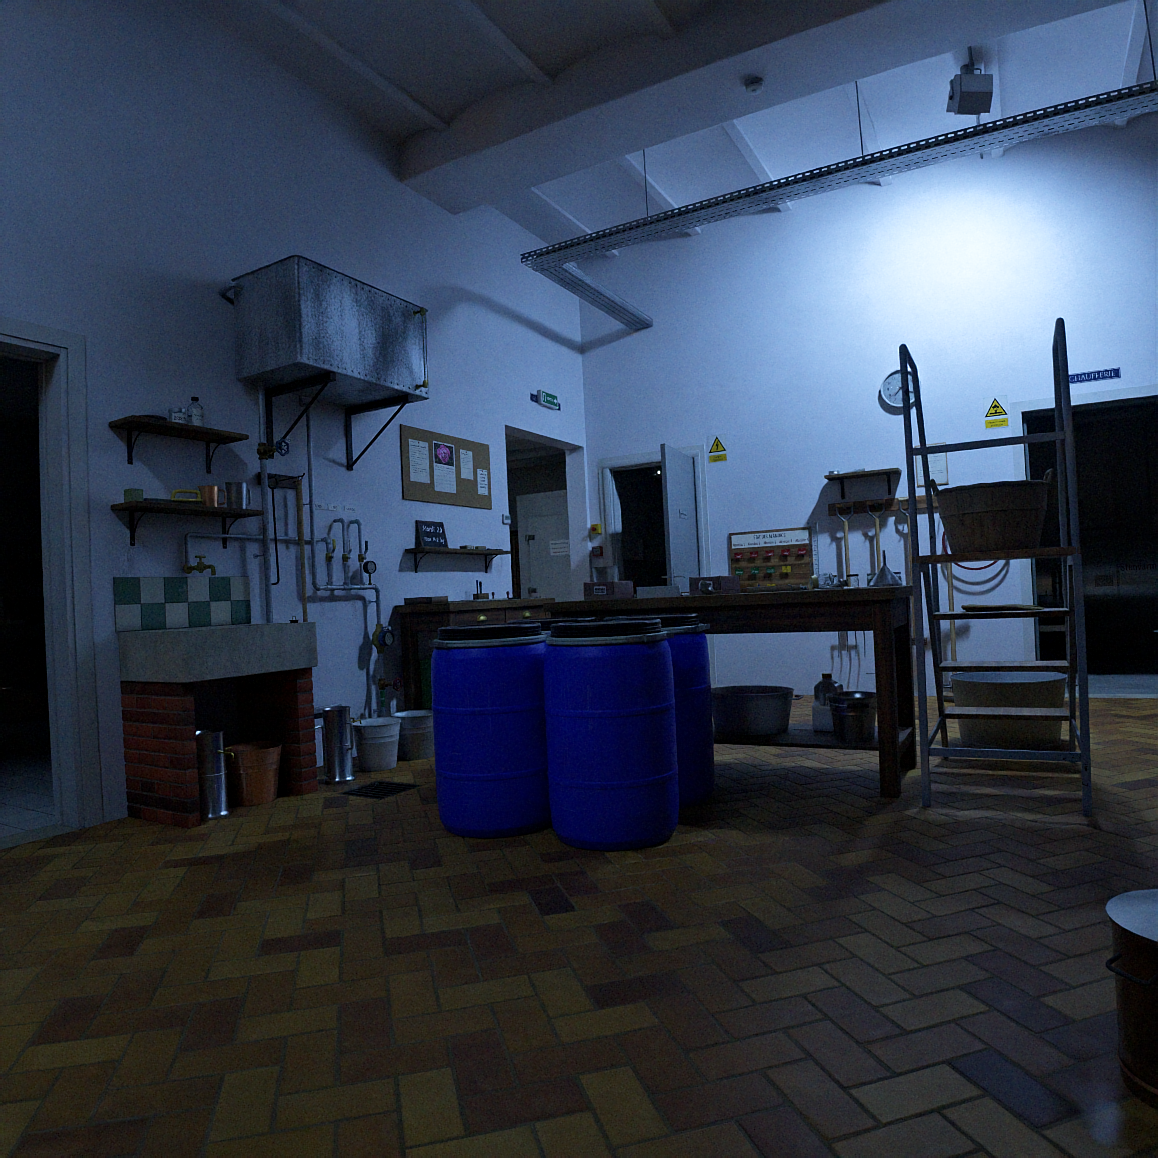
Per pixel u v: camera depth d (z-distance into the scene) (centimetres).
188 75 392.7
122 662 348.6
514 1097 140.5
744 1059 148.7
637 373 723.1
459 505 575.6
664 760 284.1
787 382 655.5
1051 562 780.8
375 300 433.6
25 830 331.9
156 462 372.8
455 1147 127.3
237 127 419.0
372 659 493.2
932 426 600.7
